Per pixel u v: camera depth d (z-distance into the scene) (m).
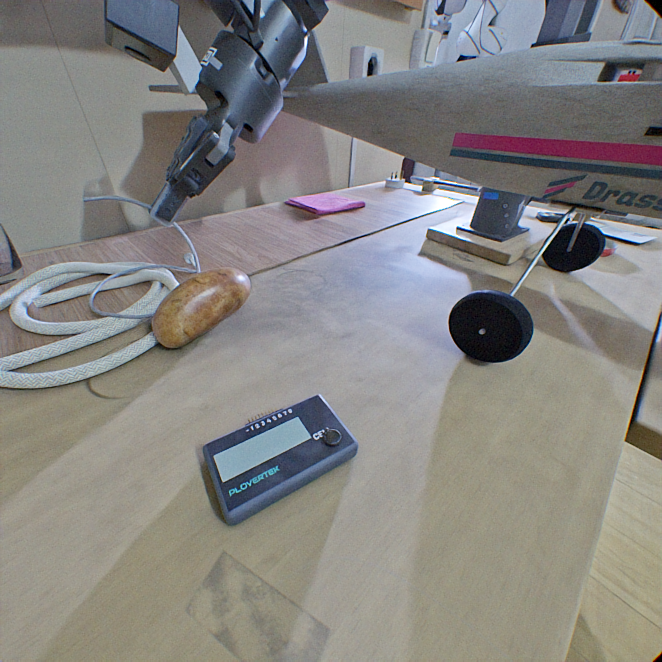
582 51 0.219
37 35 0.362
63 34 0.375
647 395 0.234
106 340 0.276
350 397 0.227
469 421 0.211
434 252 0.460
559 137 0.237
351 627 0.126
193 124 0.274
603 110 0.216
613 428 0.208
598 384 0.242
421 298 0.347
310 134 0.677
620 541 0.845
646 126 0.205
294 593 0.134
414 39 0.745
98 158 0.450
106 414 0.210
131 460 0.183
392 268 0.411
